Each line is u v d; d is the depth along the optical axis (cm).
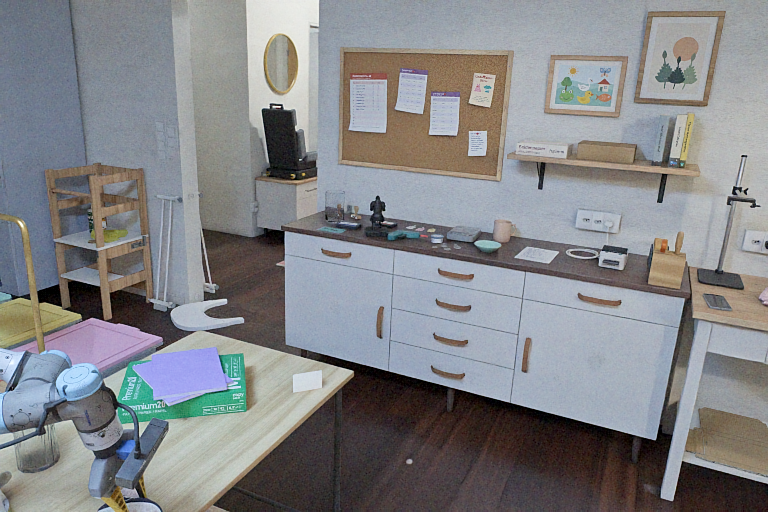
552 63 261.4
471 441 263.2
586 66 256.6
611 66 252.4
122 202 391.6
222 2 520.8
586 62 256.2
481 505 223.8
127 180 370.1
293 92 596.4
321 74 313.6
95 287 427.2
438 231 292.0
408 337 277.3
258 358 176.8
